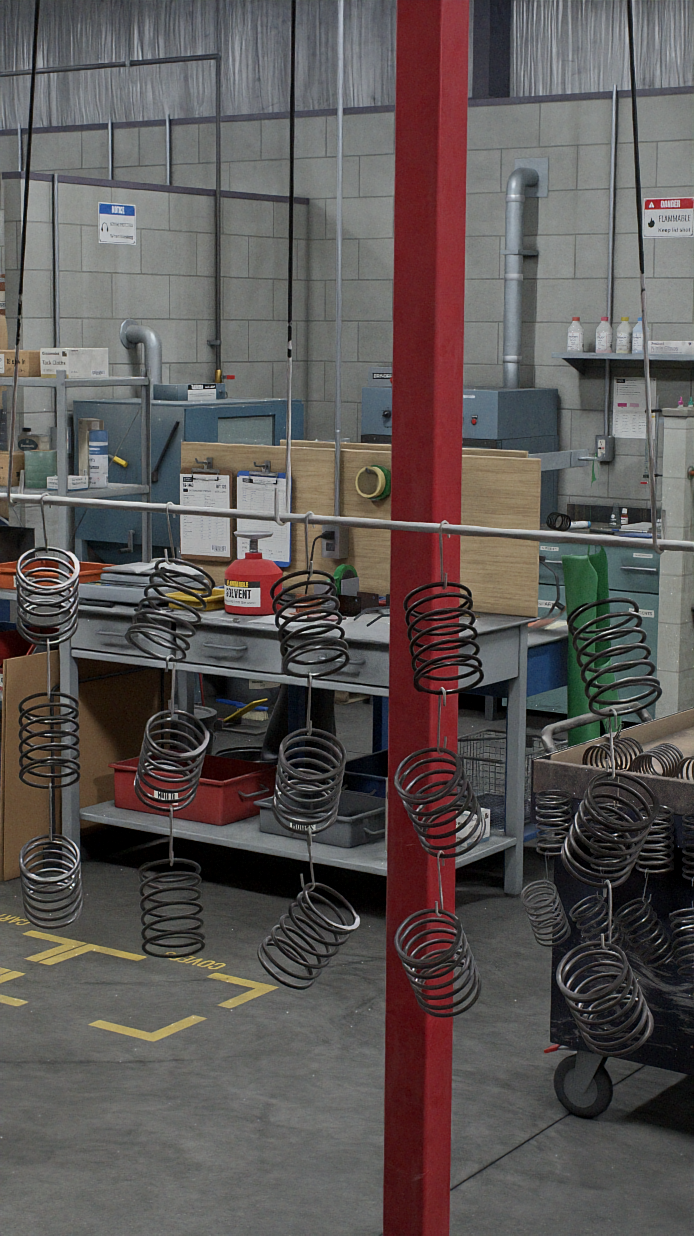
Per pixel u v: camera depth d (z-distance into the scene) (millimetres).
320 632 2474
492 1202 4318
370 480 6731
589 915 4447
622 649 2182
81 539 9171
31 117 2597
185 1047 5230
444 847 2360
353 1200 4323
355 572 6815
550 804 4518
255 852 7168
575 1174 4464
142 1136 4655
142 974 5814
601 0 9650
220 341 9896
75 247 9087
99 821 6834
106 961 5930
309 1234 4160
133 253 9408
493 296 9938
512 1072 5072
